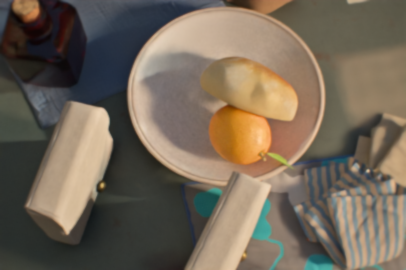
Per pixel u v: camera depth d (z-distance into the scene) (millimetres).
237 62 666
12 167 707
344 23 779
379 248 653
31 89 741
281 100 644
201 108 724
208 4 786
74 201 579
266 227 683
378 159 694
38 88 742
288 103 648
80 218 635
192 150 694
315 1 790
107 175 705
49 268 666
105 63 755
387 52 764
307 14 783
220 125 649
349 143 721
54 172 566
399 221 653
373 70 755
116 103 737
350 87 747
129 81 698
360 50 765
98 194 696
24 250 673
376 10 786
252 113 650
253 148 641
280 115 651
